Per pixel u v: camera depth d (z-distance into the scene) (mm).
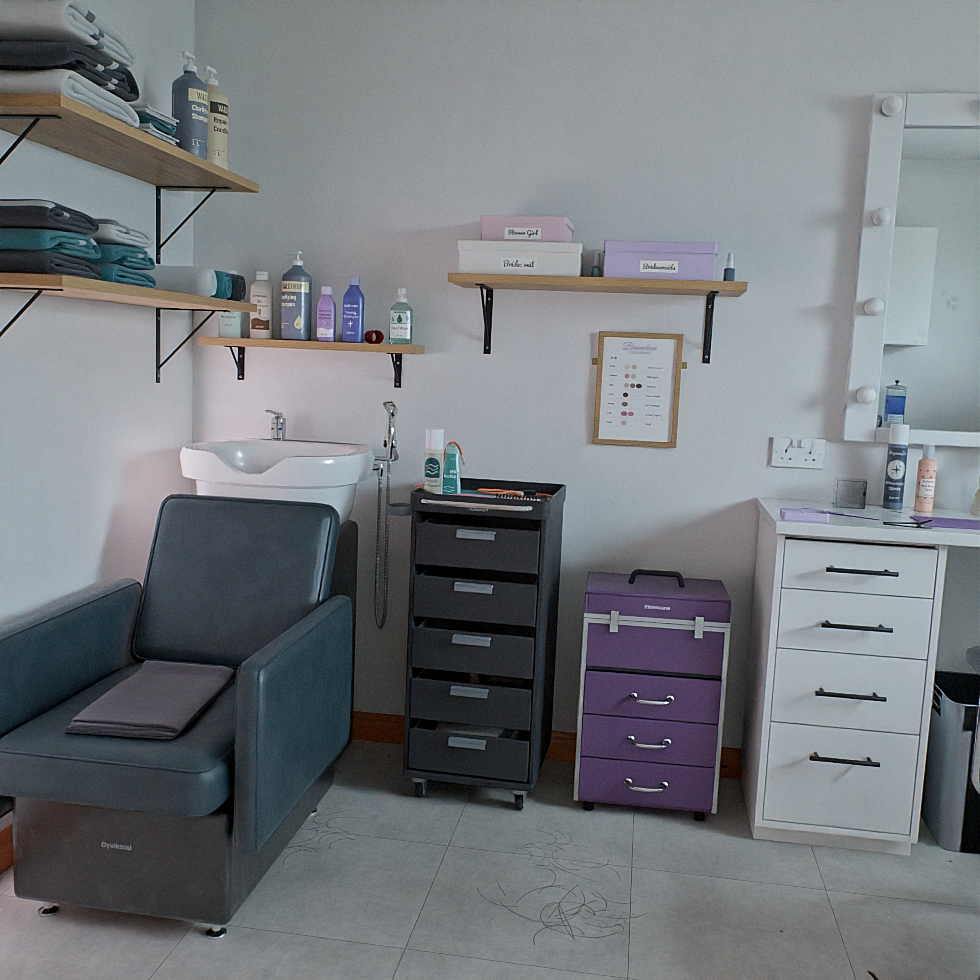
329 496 2711
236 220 3092
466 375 3038
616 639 2689
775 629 2547
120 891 2075
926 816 2773
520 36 2897
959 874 2511
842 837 2619
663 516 2996
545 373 3000
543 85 2903
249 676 1944
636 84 2863
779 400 2904
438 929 2172
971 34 2714
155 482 2976
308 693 2237
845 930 2237
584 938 2162
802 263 2850
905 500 2883
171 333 3017
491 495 2888
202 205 3103
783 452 2911
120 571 2807
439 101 2954
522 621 2644
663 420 2954
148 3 2766
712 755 2685
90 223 2201
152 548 2632
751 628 2953
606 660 2699
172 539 2611
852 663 2529
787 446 2907
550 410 3011
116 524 2769
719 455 2949
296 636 2167
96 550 2676
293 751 2155
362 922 2187
